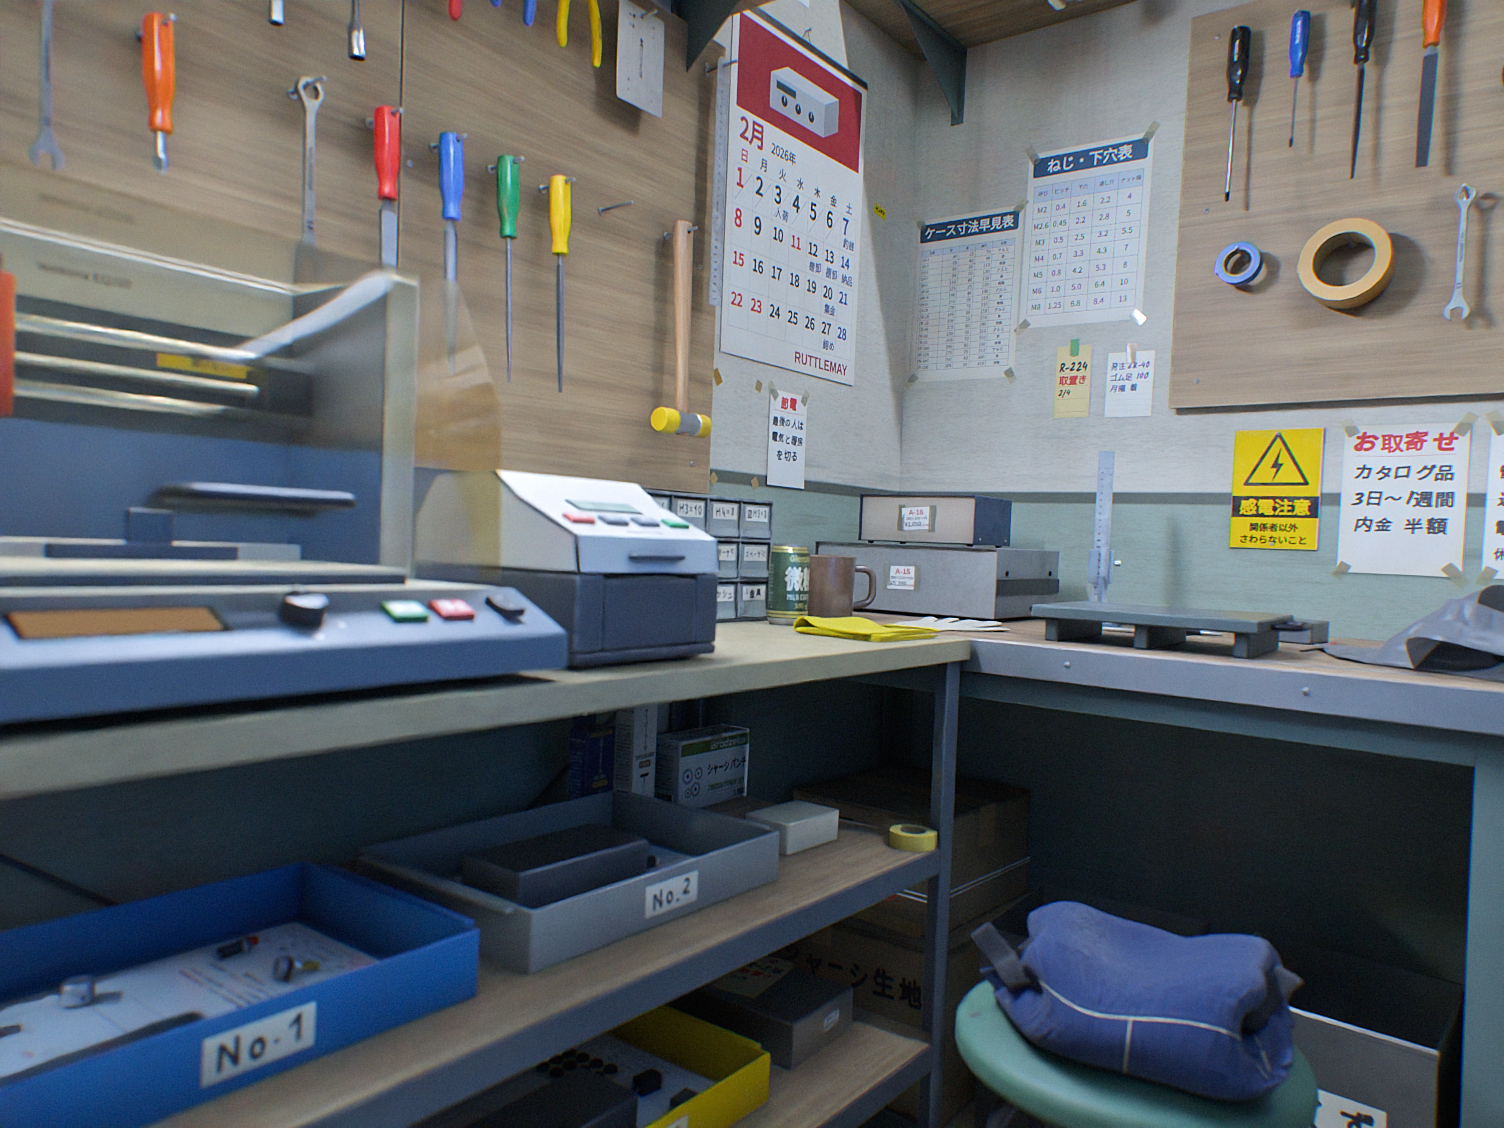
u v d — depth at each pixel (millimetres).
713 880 1023
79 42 881
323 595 671
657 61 1360
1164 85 1713
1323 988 1422
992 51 1893
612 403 1368
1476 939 999
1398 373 1494
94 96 891
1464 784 1466
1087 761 1780
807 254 1728
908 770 1848
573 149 1297
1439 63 1471
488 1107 1074
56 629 530
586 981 839
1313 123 1562
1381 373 1506
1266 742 1614
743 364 1614
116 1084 610
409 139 1120
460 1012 779
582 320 1321
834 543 1722
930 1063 1251
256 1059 673
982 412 1899
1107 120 1768
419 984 765
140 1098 621
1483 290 1437
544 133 1261
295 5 1020
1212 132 1645
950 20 1821
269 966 838
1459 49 1457
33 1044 708
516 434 1248
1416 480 1499
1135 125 1740
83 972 817
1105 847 1761
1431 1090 1146
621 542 848
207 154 962
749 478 1639
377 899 881
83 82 884
